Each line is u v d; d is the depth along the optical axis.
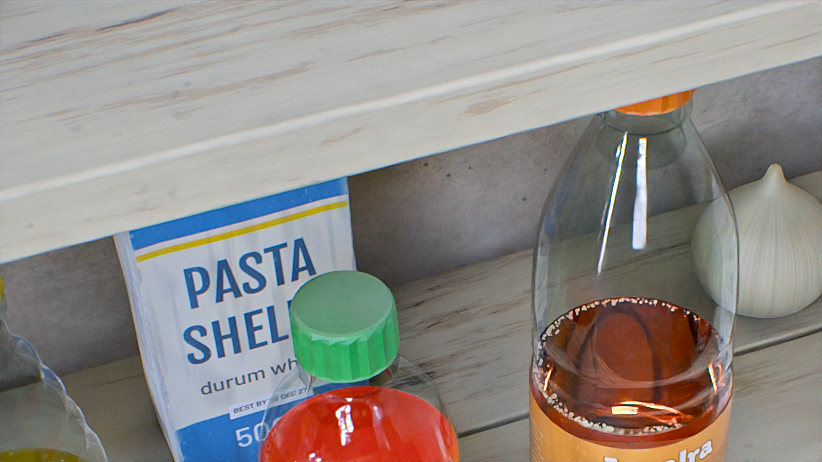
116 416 0.878
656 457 0.687
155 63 0.440
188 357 0.790
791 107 0.981
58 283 0.876
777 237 0.881
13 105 0.428
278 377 0.819
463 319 0.923
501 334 0.915
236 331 0.789
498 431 0.868
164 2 0.458
